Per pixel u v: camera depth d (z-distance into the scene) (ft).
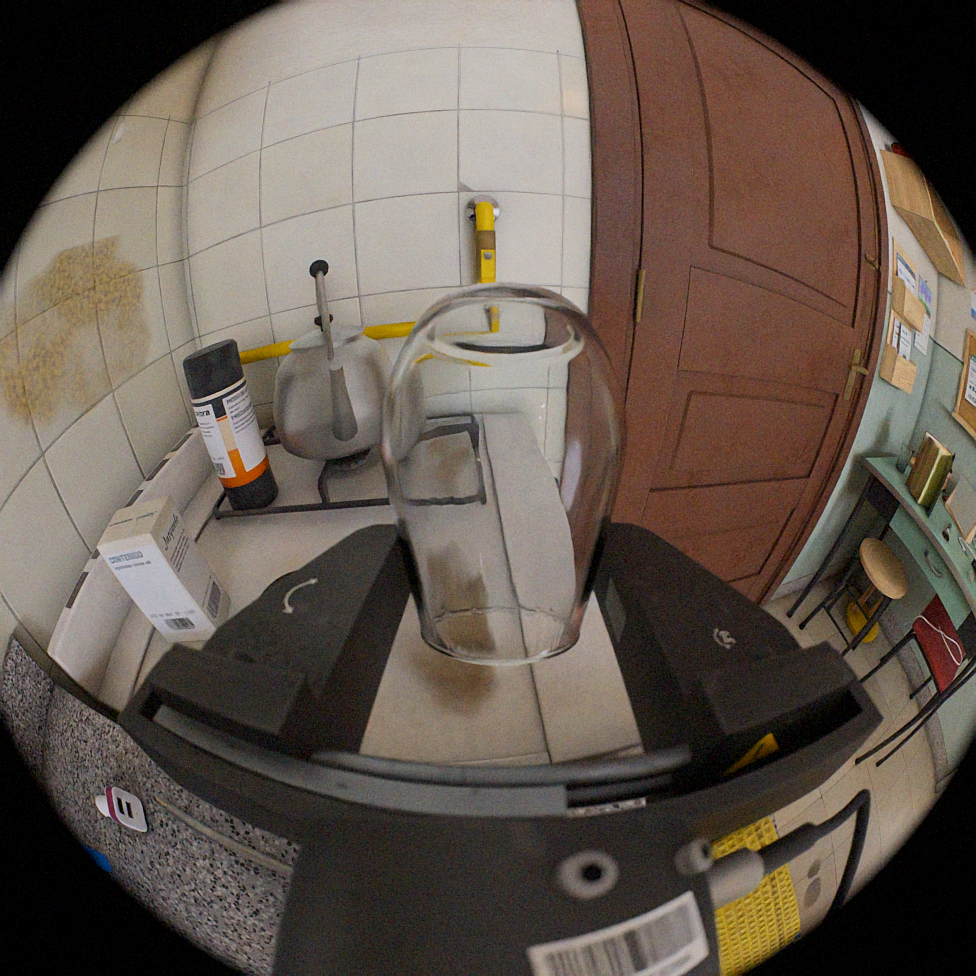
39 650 0.342
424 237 1.441
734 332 1.845
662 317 1.784
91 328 0.657
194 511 1.253
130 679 0.605
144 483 1.035
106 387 0.841
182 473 1.259
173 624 0.735
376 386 1.248
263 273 1.385
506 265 1.573
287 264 1.391
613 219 1.400
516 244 1.510
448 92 0.932
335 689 0.198
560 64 0.812
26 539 0.391
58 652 0.383
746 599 0.244
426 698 0.757
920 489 1.715
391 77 0.813
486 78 0.885
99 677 0.545
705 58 0.556
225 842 0.273
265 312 1.515
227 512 1.192
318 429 1.179
